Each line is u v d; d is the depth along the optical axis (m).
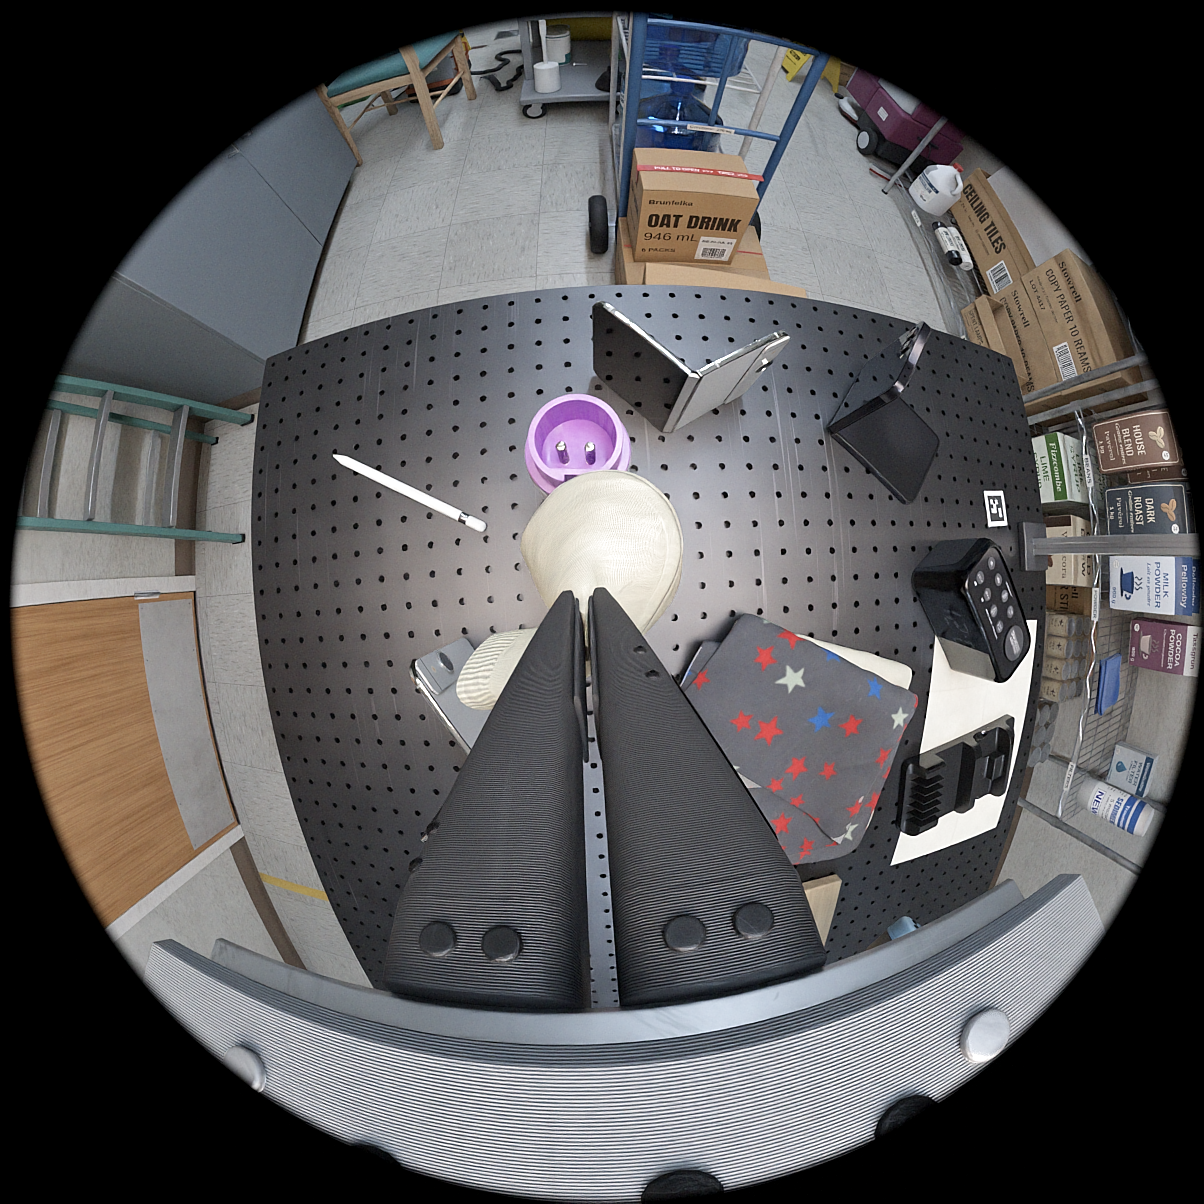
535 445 0.207
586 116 1.016
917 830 0.370
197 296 0.523
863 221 1.074
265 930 1.126
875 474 0.368
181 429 0.787
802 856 0.358
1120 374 0.466
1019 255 0.714
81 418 0.502
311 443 0.359
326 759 0.382
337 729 0.380
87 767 0.541
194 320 0.550
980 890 0.421
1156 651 0.533
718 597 0.378
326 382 0.354
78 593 0.583
